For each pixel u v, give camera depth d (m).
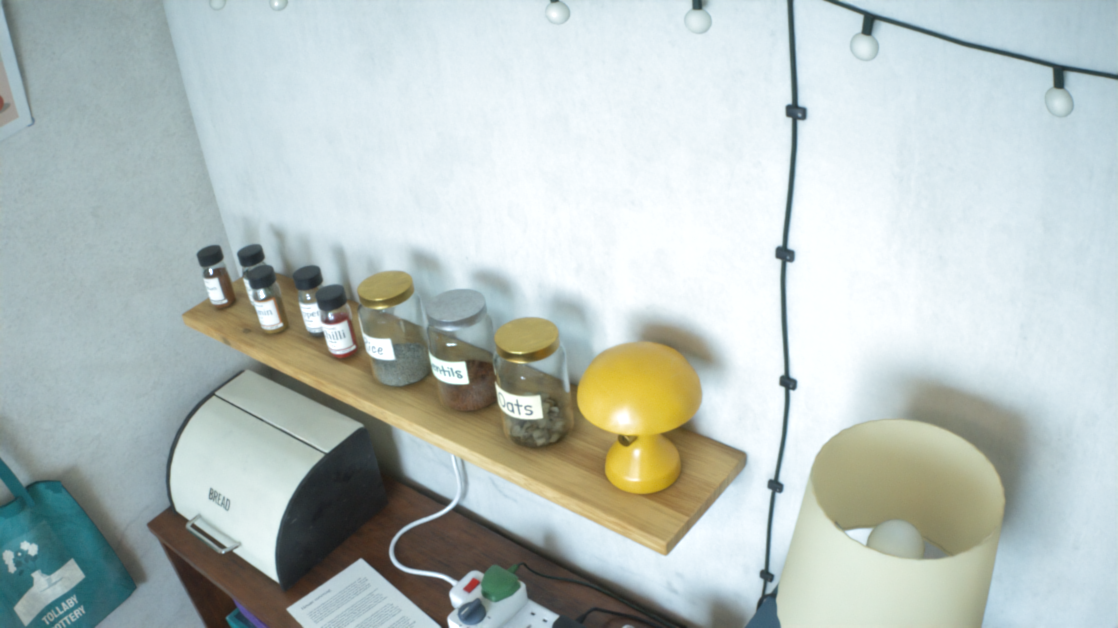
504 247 1.127
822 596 0.720
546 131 0.968
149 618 1.746
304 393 1.727
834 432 0.949
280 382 1.771
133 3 1.244
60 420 1.444
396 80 1.067
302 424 1.503
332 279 1.429
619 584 1.397
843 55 0.691
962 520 0.785
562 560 1.465
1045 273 0.677
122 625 1.696
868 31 0.646
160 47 1.318
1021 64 0.585
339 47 1.094
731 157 0.835
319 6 1.069
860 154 0.740
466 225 1.148
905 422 0.759
